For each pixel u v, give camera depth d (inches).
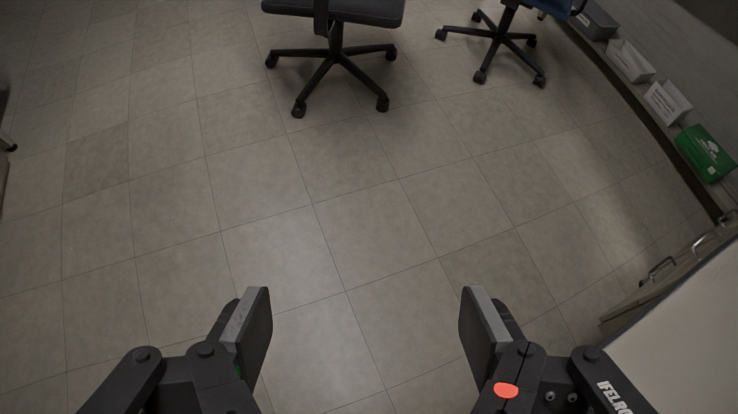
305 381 37.80
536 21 78.47
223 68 59.65
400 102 59.18
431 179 52.43
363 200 49.67
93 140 49.98
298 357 39.04
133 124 52.20
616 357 12.99
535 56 70.70
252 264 43.76
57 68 57.52
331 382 38.06
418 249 47.00
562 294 45.65
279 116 55.34
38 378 32.82
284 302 41.96
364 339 40.84
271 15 68.32
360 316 42.12
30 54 59.00
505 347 4.04
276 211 47.57
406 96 60.01
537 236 49.65
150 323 38.40
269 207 47.74
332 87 59.37
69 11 67.19
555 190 53.95
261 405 35.85
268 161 51.17
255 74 59.43
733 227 35.30
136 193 46.47
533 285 45.97
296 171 50.83
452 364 40.23
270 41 64.08
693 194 57.92
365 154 53.38
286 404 36.28
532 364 3.52
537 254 48.27
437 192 51.47
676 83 60.20
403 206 49.84
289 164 51.27
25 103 52.47
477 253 47.52
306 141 53.49
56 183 45.47
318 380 38.02
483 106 60.93
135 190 46.67
